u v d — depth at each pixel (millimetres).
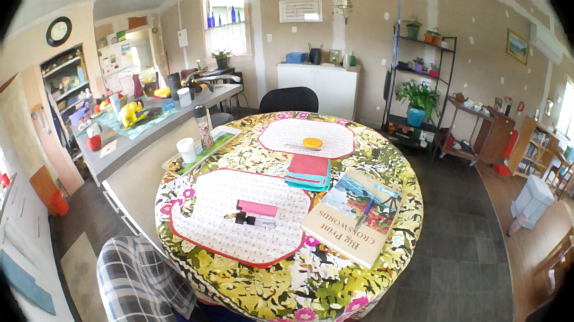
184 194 580
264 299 311
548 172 907
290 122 981
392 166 658
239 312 297
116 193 533
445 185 1506
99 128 735
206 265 383
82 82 1468
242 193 587
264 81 2875
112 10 1621
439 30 1398
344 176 596
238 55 2739
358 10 1746
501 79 1169
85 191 1549
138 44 4082
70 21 794
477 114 1348
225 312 475
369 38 1902
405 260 354
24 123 591
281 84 2297
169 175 648
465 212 1185
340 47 2130
